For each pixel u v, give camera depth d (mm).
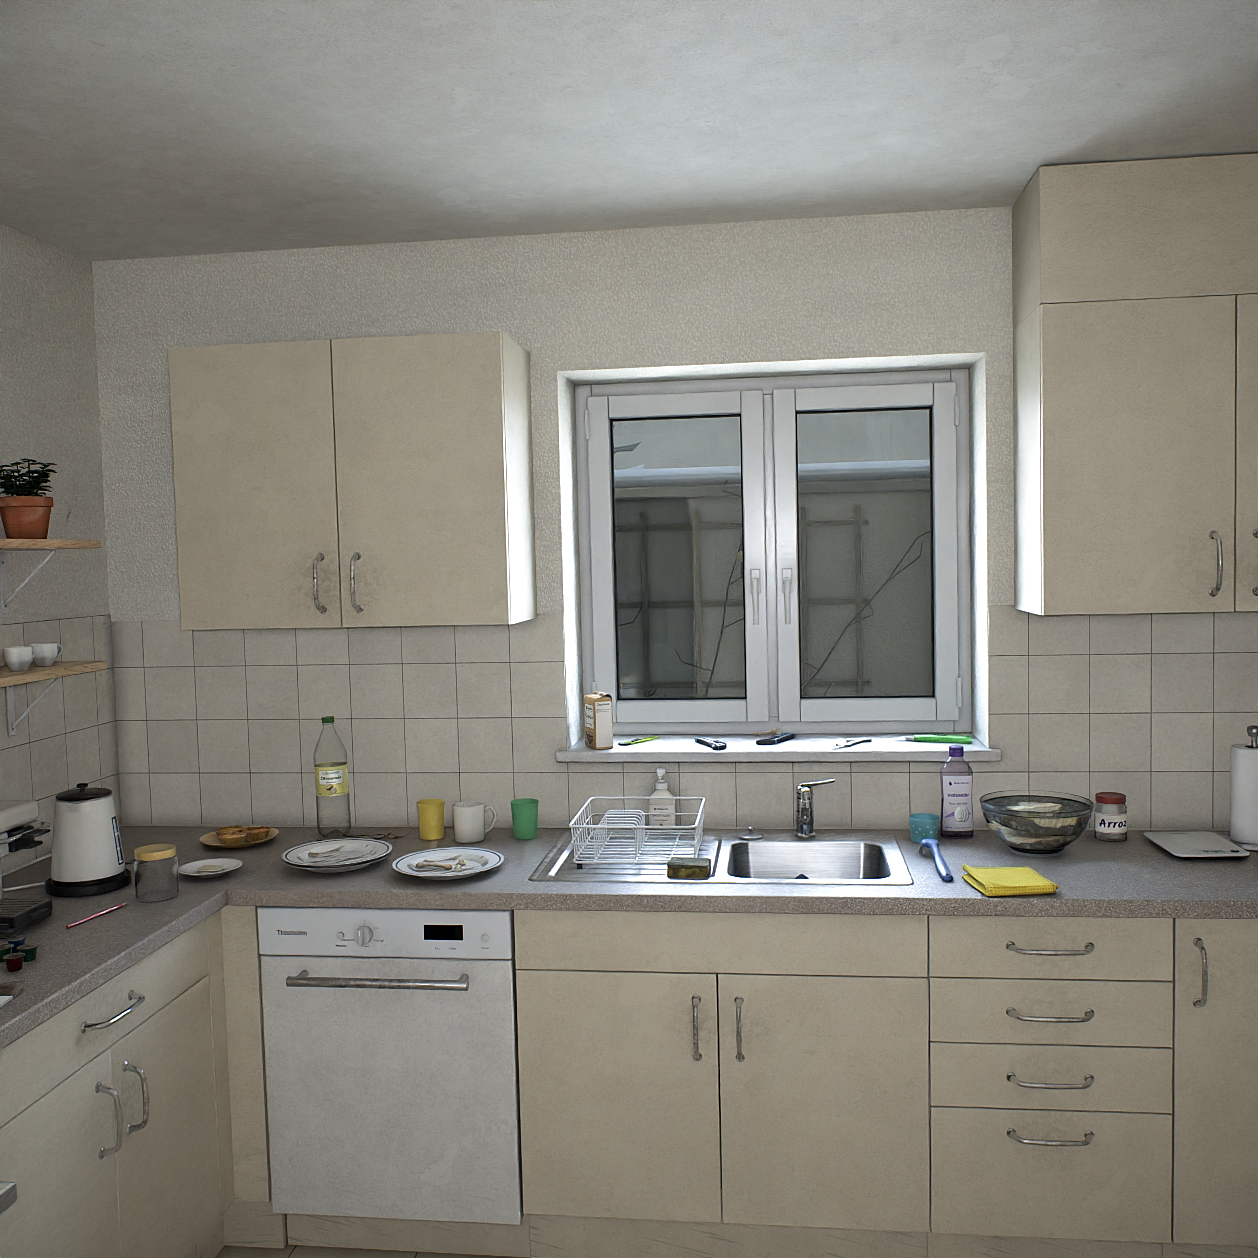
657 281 3078
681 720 3379
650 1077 2607
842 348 3031
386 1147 2691
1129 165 2607
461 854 2863
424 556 2853
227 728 3296
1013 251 2935
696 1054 2547
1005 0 1836
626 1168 2627
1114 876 2593
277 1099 2717
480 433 2817
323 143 2393
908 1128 2542
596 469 3364
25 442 2966
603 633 3391
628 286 3089
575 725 3310
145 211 2820
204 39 1903
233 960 2713
